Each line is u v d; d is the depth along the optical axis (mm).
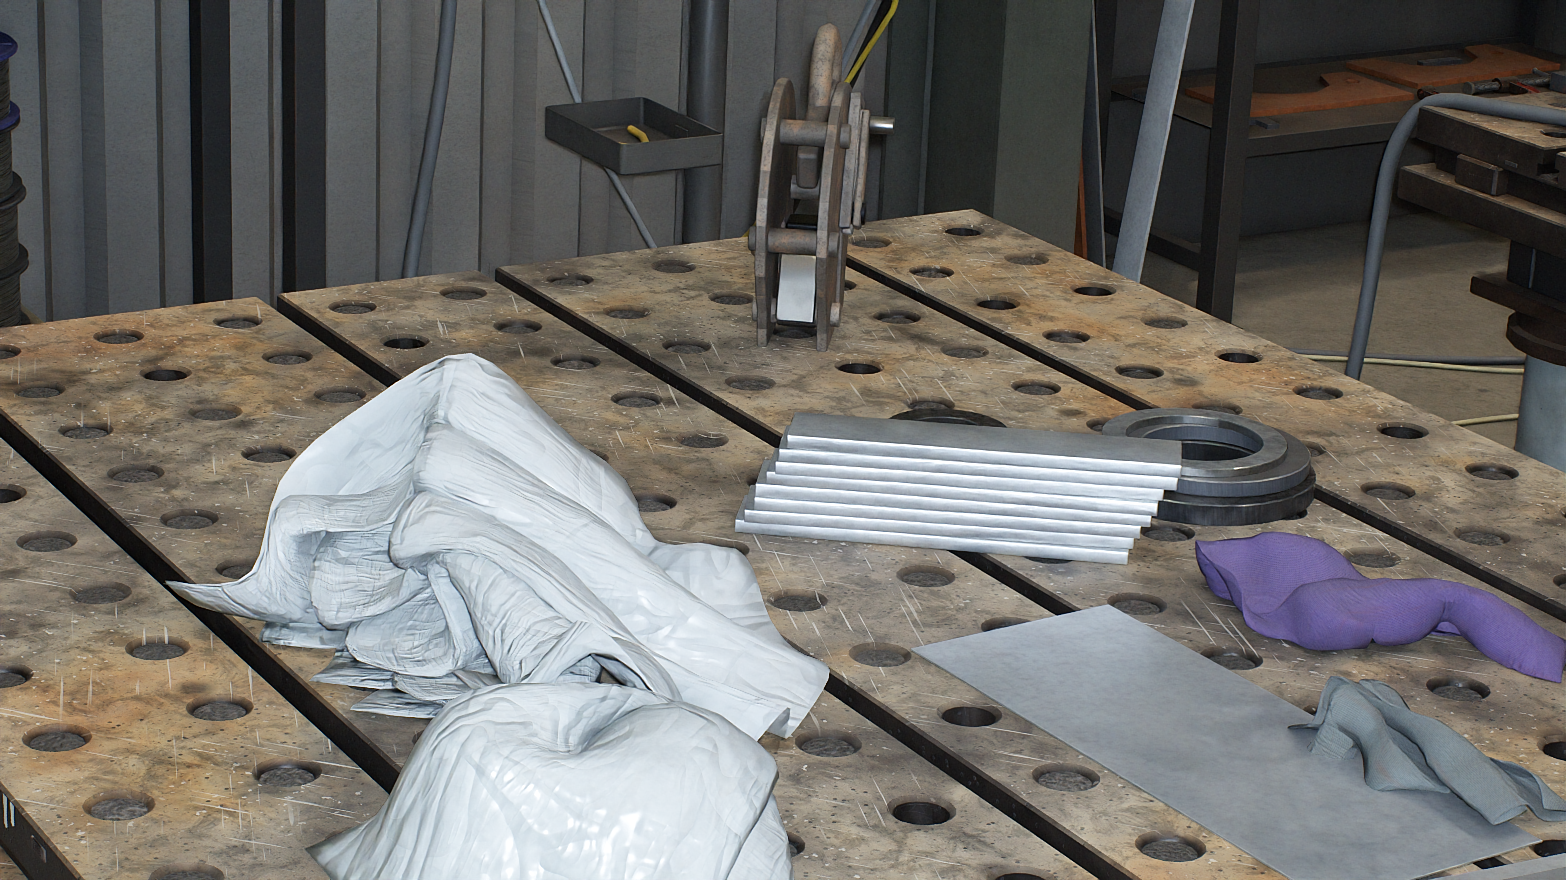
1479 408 5921
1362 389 3400
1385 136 6370
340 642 2661
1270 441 3103
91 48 5575
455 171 5975
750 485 3078
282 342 3395
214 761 2461
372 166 5887
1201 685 2663
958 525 2919
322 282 5145
